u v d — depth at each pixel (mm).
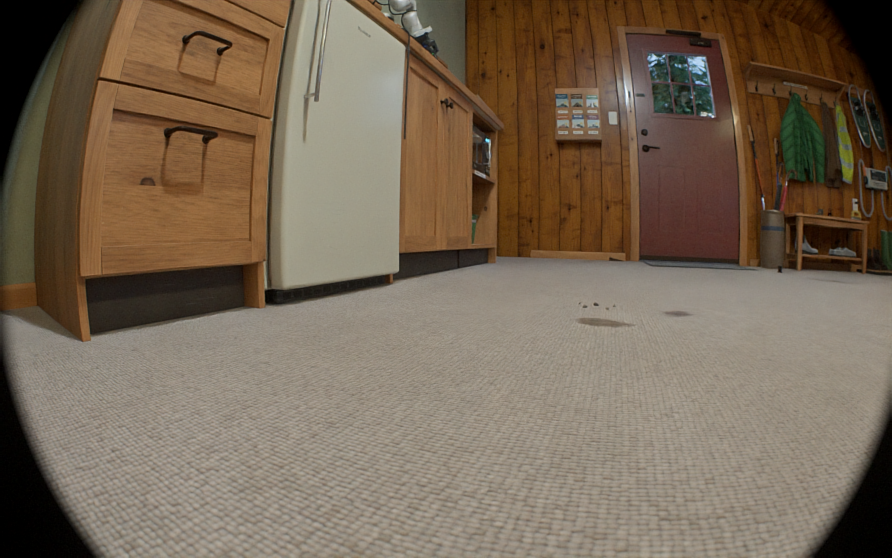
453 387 436
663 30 2926
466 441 310
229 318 740
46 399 238
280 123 863
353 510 210
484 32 3542
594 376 462
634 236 3211
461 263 2230
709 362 478
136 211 544
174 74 564
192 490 196
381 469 262
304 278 945
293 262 906
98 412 257
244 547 157
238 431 292
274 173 875
